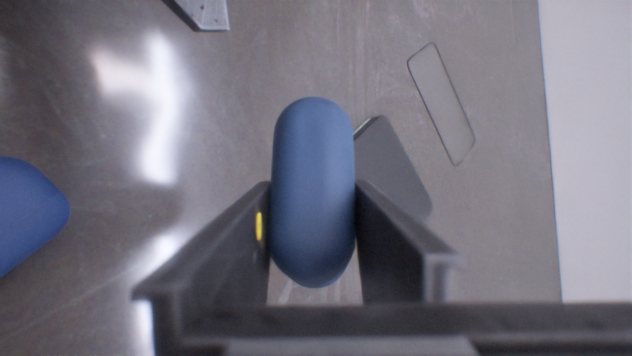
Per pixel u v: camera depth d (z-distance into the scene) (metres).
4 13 0.181
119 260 0.203
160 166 0.221
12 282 0.175
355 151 0.297
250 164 0.257
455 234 0.404
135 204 0.210
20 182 0.162
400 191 0.327
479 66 0.468
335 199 0.090
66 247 0.189
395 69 0.364
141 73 0.218
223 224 0.056
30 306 0.178
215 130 0.244
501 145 0.487
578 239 0.549
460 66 0.440
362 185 0.098
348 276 0.304
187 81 0.235
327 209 0.088
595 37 0.536
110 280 0.200
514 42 0.537
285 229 0.087
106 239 0.200
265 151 0.266
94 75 0.203
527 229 0.513
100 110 0.204
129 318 0.204
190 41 0.238
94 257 0.196
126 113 0.211
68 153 0.193
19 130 0.181
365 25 0.343
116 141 0.207
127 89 0.213
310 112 0.098
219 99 0.247
